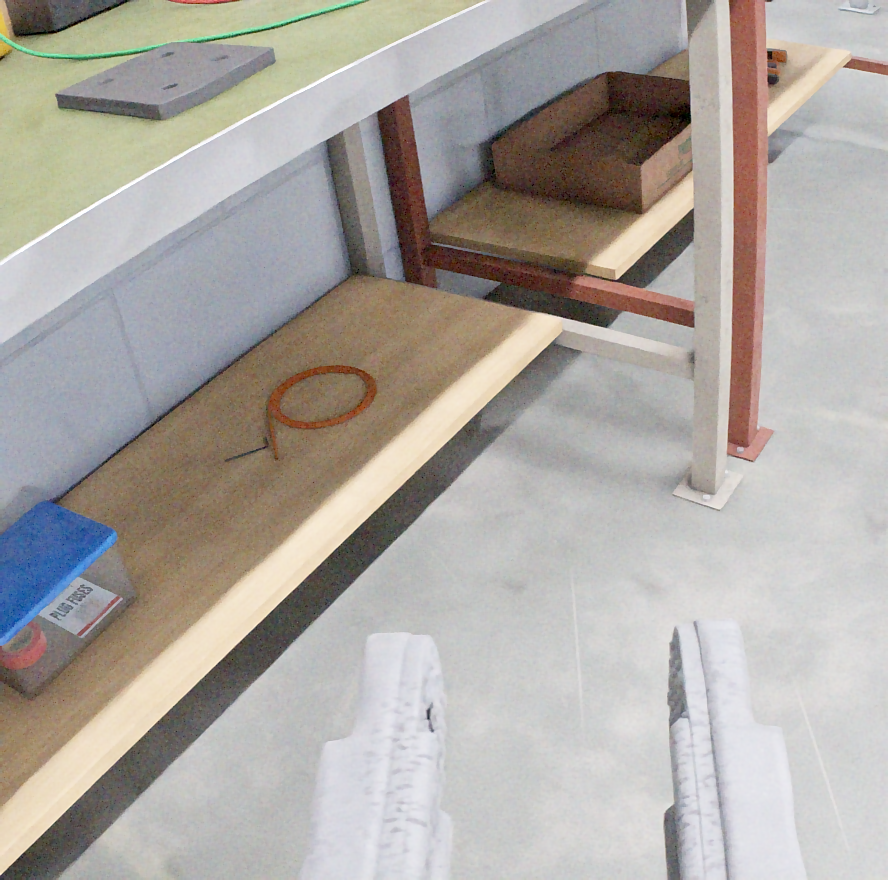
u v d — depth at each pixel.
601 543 1.510
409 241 1.796
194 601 1.198
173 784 1.311
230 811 1.267
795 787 1.154
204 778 1.311
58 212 0.489
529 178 1.845
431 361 1.490
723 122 1.170
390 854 0.145
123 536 1.309
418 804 0.152
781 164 2.390
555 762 1.245
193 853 1.228
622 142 1.984
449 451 1.728
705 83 1.143
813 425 1.630
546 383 1.829
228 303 1.546
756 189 1.324
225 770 1.316
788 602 1.365
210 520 1.303
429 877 0.167
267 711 1.379
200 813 1.271
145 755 1.354
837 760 1.168
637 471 1.615
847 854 1.075
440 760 0.182
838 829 1.101
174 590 1.218
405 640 0.177
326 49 0.629
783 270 2.005
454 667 1.383
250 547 1.252
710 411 1.449
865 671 1.255
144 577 1.244
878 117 2.571
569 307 2.009
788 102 2.080
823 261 2.012
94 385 1.397
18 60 0.804
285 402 1.472
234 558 1.242
